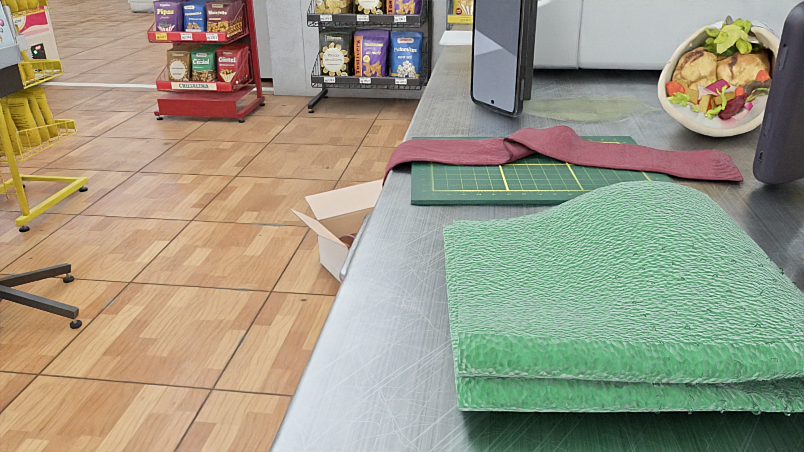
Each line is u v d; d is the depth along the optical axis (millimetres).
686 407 240
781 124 427
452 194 441
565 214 366
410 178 475
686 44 542
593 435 243
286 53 3964
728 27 556
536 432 245
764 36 540
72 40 5878
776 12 694
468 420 251
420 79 3557
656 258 301
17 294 1808
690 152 510
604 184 454
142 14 7300
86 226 2413
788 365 235
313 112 3722
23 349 1739
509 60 591
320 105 3865
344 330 305
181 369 1658
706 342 241
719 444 239
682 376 235
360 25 3836
